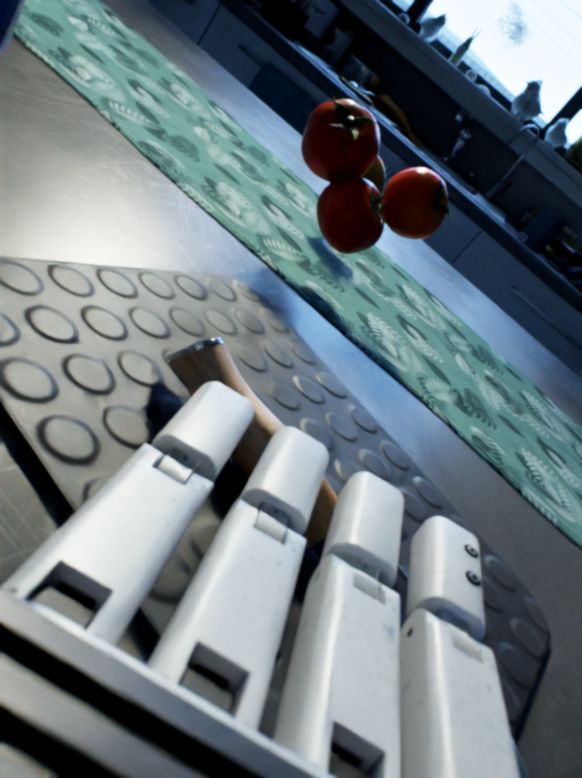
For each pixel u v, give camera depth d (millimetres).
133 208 376
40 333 233
